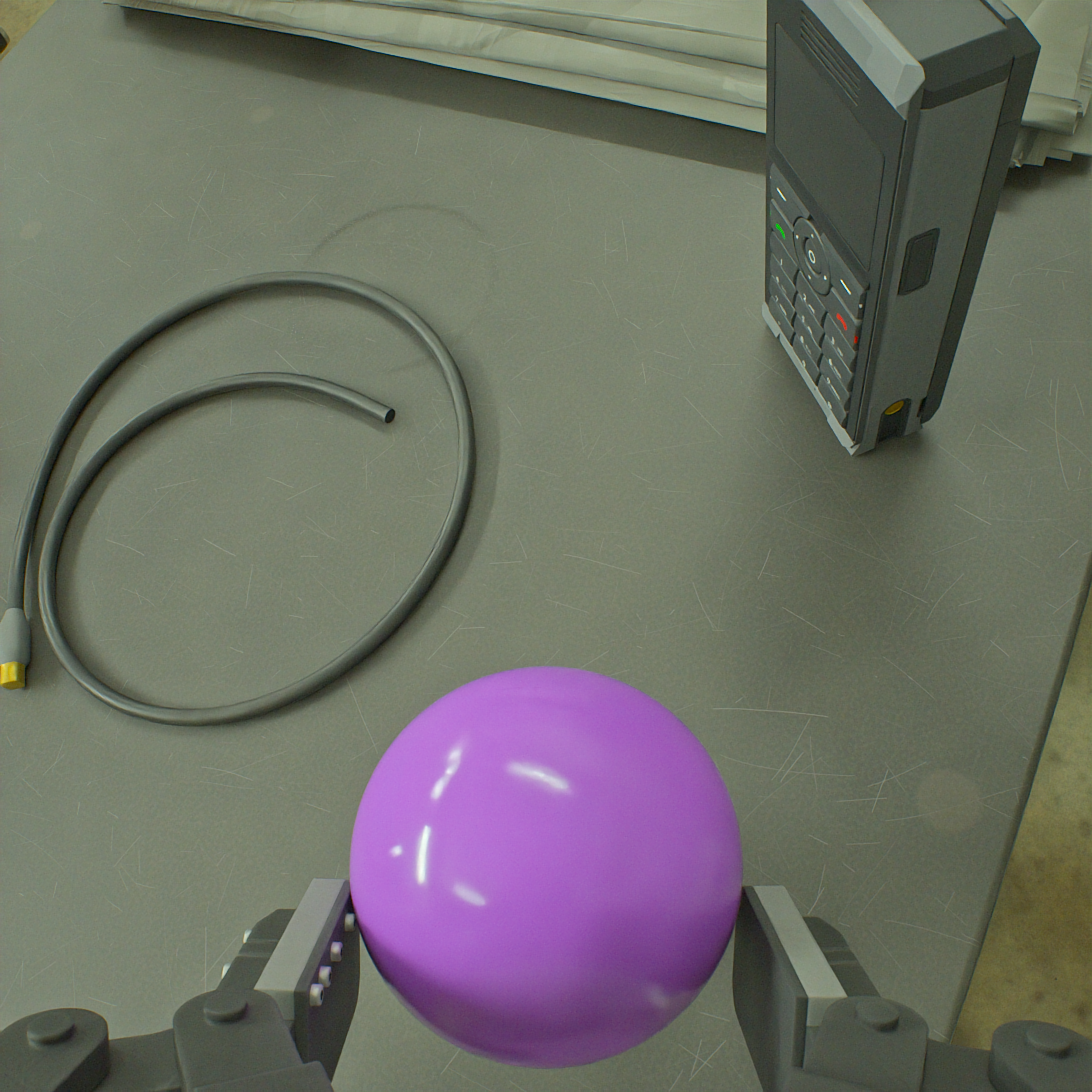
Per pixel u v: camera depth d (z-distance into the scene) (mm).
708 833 138
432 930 129
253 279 330
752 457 274
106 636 285
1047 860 882
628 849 129
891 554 255
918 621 246
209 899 246
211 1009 111
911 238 193
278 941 141
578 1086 214
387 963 137
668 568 264
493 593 270
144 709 267
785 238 244
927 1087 109
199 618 283
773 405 280
